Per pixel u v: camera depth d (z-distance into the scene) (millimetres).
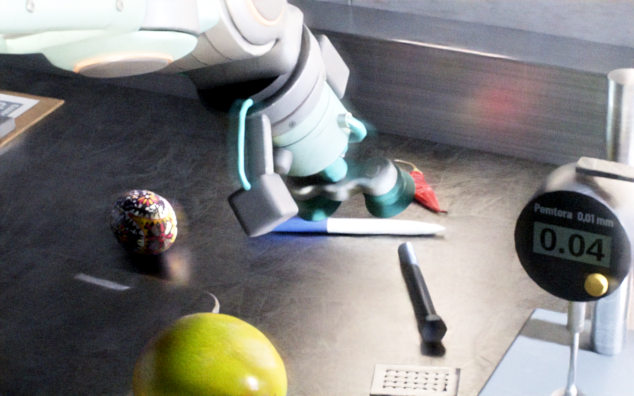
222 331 725
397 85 1086
